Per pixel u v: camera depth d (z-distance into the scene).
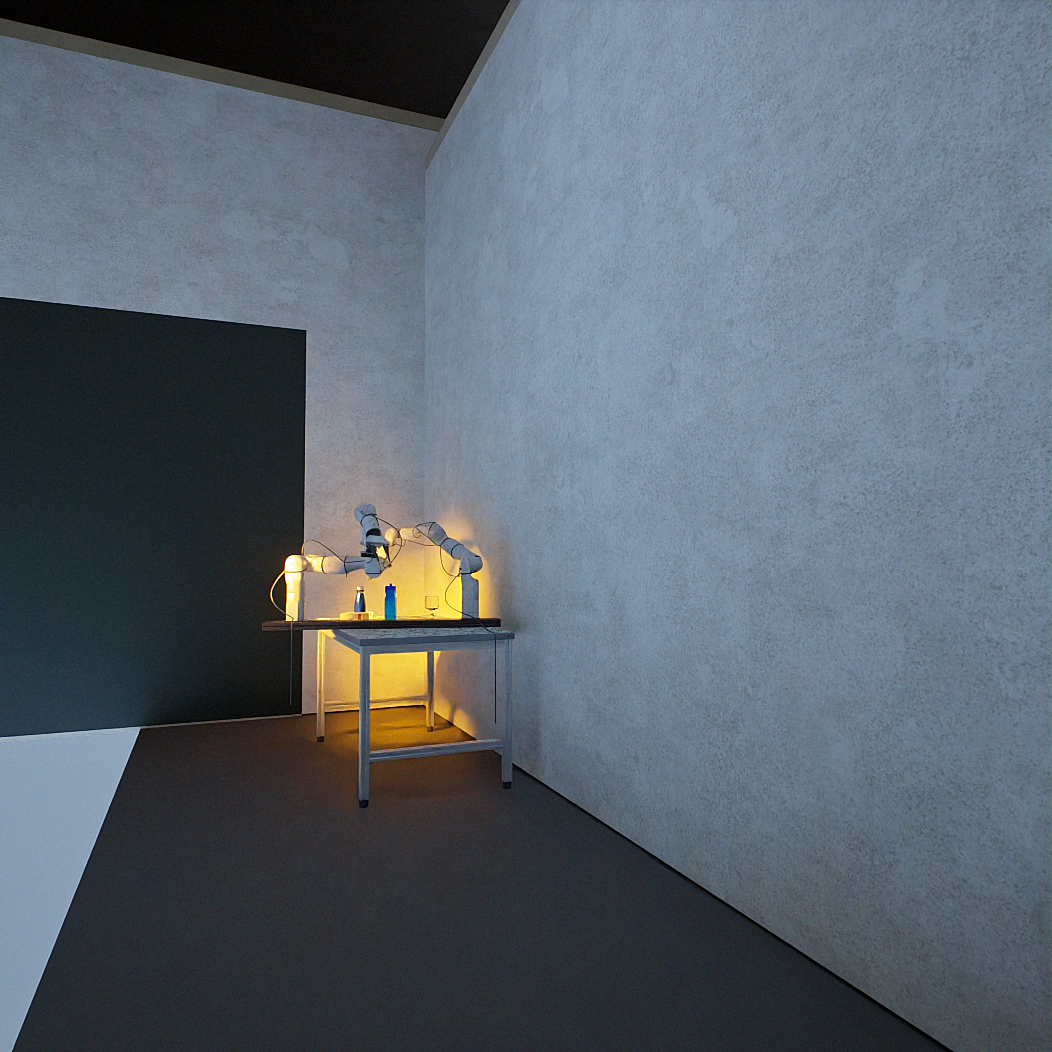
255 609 5.253
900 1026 1.755
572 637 3.389
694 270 2.582
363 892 2.479
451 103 8.179
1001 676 1.562
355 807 3.337
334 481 5.507
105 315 4.997
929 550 1.723
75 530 4.863
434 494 5.496
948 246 1.692
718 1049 1.676
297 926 2.250
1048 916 1.467
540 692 3.701
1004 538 1.561
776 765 2.169
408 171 5.853
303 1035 1.732
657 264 2.797
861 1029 1.745
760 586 2.246
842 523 1.960
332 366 5.547
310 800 3.438
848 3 1.973
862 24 1.929
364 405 5.622
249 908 2.368
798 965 2.021
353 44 7.798
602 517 3.152
